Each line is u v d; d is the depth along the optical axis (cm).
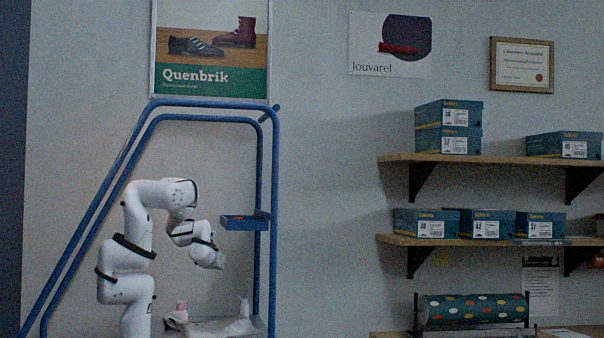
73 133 270.9
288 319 288.5
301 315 289.8
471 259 307.9
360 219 296.6
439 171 305.4
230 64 284.5
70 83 271.1
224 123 284.4
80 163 271.2
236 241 284.4
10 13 236.5
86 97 272.3
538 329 307.8
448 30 308.0
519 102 315.1
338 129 295.4
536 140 304.3
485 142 310.8
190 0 281.5
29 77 267.6
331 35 295.7
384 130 300.1
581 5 323.8
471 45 310.4
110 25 275.1
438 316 283.7
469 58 310.0
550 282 316.2
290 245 289.4
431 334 280.9
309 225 291.5
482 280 308.8
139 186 196.9
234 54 285.0
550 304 315.9
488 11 312.7
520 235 283.4
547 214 280.5
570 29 322.2
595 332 302.9
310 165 292.2
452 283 305.5
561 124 319.8
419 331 296.9
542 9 319.1
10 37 237.7
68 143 270.4
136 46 277.2
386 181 299.7
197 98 280.8
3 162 233.5
